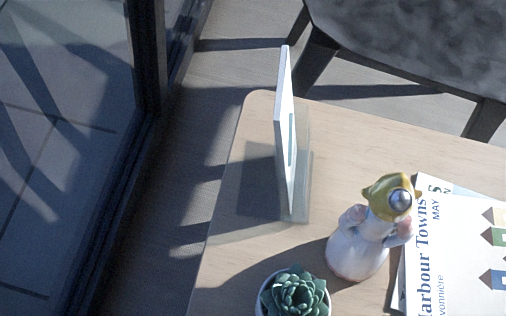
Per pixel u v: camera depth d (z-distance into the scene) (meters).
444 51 0.848
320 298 0.576
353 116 0.805
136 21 0.942
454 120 1.356
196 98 1.308
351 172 0.756
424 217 0.717
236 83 1.344
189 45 1.297
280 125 0.535
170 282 1.074
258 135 0.771
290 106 0.633
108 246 1.011
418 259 0.685
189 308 0.637
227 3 1.483
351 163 0.763
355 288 0.670
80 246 1.005
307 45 0.853
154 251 1.103
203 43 1.400
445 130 1.337
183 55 1.263
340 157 0.766
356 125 0.798
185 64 1.307
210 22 1.440
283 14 1.482
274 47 1.417
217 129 1.269
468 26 0.889
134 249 1.101
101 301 1.031
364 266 0.630
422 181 0.753
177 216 1.148
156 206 1.155
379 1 0.899
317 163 0.757
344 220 0.598
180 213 1.152
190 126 1.266
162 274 1.081
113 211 1.039
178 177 1.195
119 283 1.062
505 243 0.709
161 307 1.047
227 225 0.697
